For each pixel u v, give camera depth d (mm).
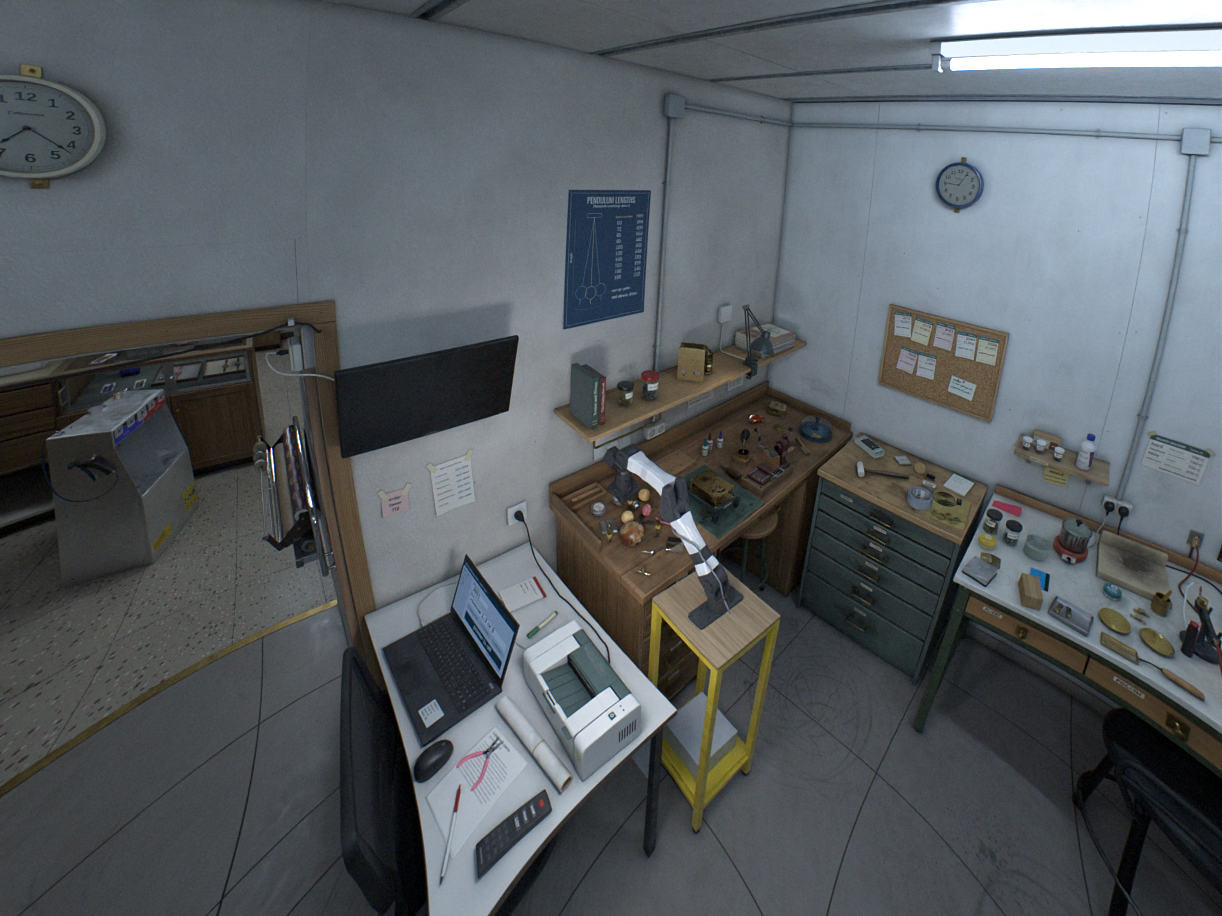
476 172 1527
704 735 1228
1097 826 1342
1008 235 2006
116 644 1629
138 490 1953
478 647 1268
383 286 1353
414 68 1346
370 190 1300
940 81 1771
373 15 1243
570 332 1870
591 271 1909
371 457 1357
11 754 1396
